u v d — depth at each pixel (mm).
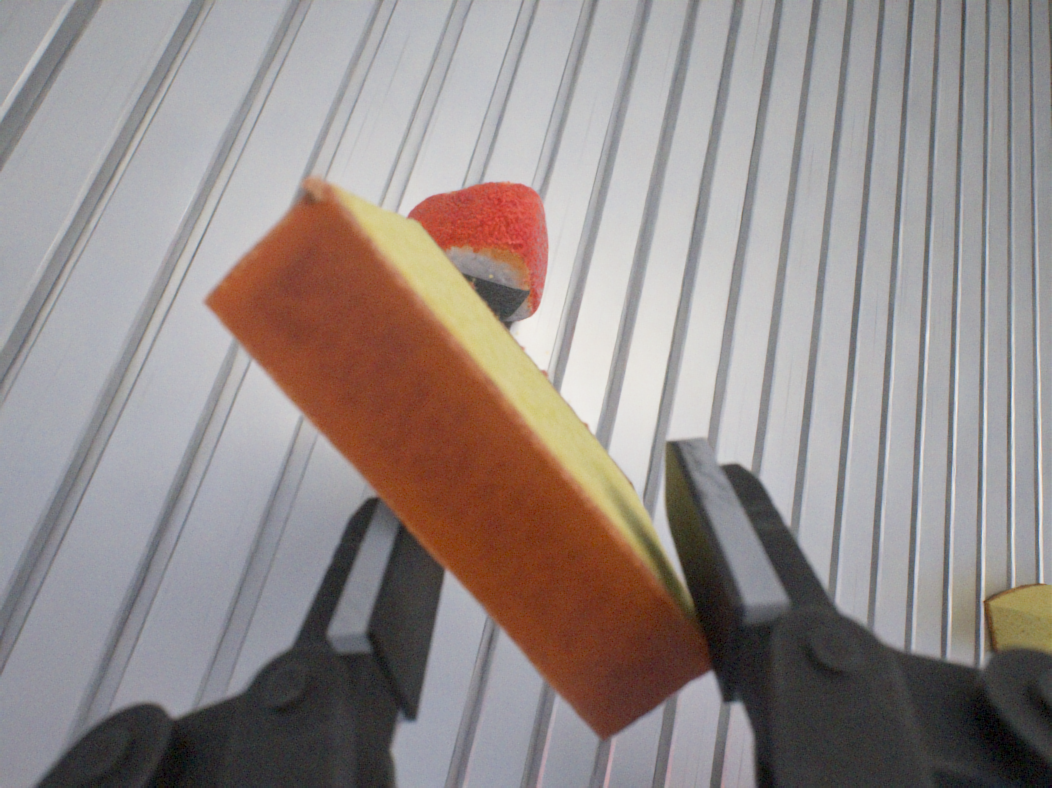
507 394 74
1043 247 500
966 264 448
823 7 431
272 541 234
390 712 70
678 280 329
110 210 221
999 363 443
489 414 70
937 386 407
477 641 249
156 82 243
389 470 72
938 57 488
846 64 435
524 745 249
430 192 277
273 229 66
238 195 241
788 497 334
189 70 242
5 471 196
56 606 195
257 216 243
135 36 236
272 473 228
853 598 340
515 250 213
